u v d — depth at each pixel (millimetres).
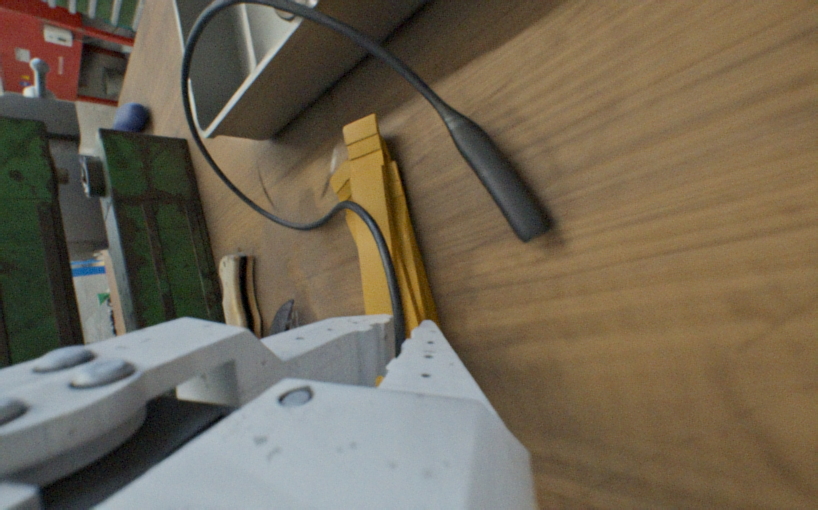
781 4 65
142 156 264
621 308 88
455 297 123
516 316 108
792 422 70
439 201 123
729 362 75
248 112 157
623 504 93
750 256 71
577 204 92
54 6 2031
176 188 274
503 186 97
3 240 202
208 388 61
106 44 3064
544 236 99
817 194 64
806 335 67
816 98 63
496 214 108
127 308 250
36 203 216
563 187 94
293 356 71
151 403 51
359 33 101
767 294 70
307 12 101
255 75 130
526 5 95
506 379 113
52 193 223
